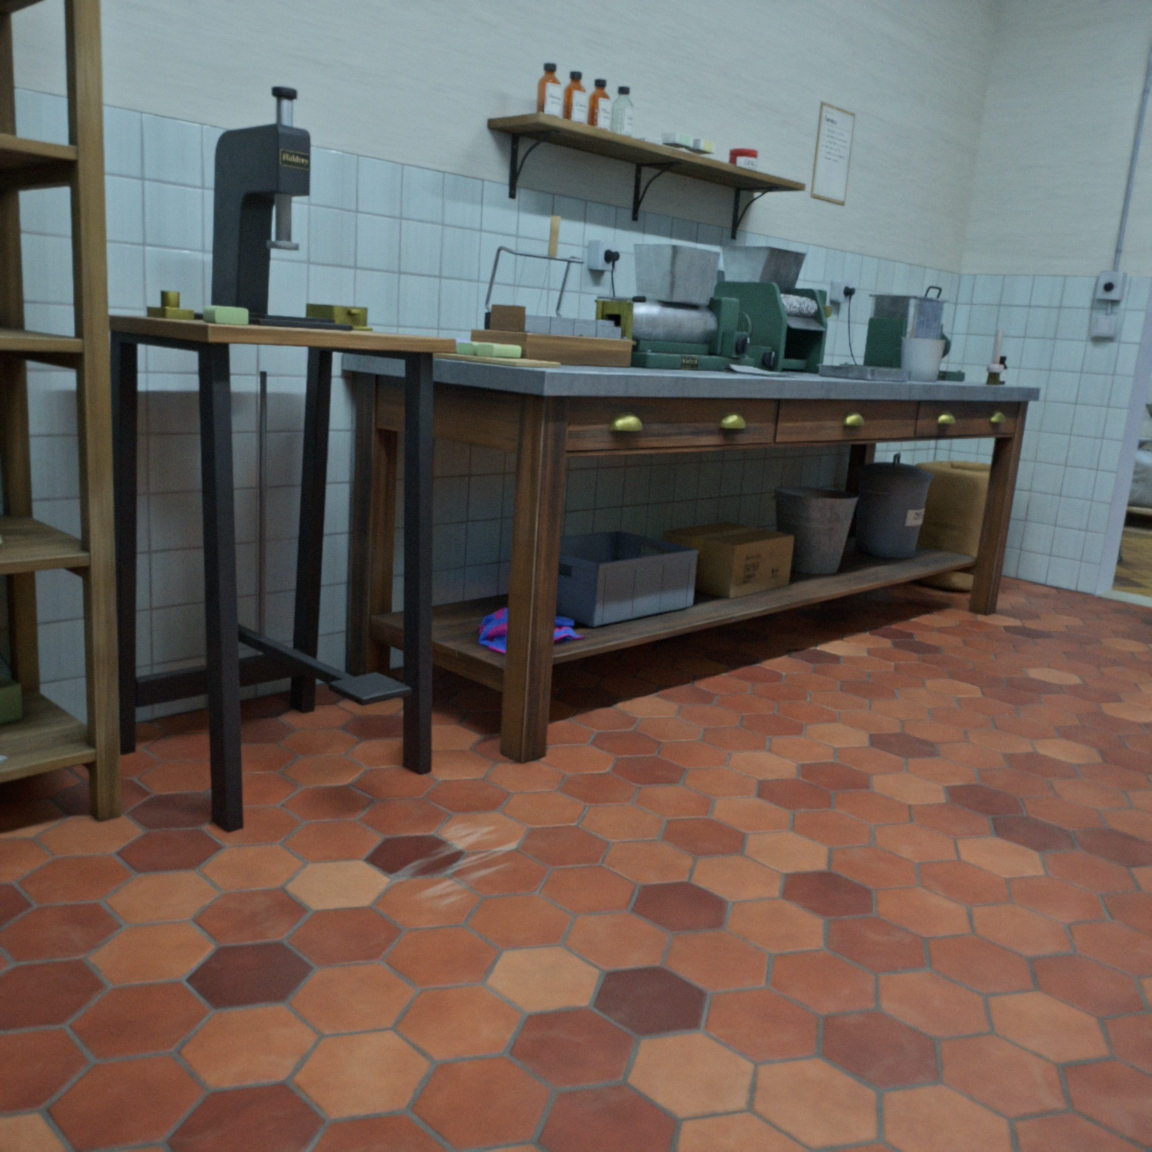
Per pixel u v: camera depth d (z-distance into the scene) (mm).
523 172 2926
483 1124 1295
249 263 2113
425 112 2667
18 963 1543
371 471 2638
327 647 2781
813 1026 1527
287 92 1969
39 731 2005
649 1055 1441
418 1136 1269
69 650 2305
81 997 1476
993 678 3267
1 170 1940
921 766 2525
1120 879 2036
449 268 2815
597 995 1564
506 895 1823
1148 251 4291
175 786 2140
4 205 1994
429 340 2077
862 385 3027
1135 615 4251
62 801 2043
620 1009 1535
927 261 4592
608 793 2253
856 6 3859
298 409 2582
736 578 3169
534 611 2300
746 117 3548
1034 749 2694
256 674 2450
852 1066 1449
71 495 2243
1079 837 2204
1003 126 4626
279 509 2600
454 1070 1385
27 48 2019
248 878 1815
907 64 4173
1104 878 2035
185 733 2412
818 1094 1389
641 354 2763
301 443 2606
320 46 2435
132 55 2154
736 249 3446
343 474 2710
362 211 2598
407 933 1687
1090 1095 1425
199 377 1847
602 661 3157
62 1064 1345
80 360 1800
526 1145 1267
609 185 3166
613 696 2858
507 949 1665
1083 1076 1462
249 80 2334
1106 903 1940
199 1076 1342
